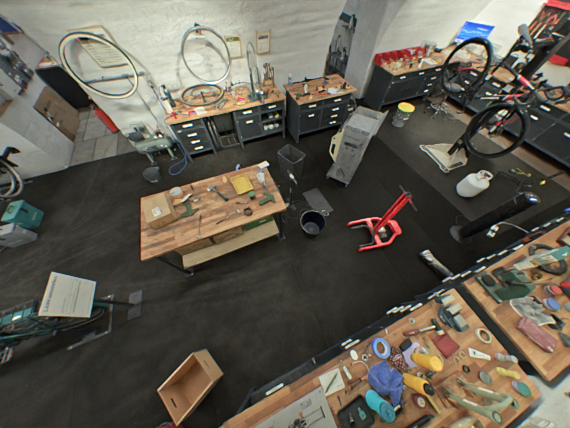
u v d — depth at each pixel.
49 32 2.030
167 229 1.871
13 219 2.553
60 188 3.185
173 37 2.499
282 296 2.315
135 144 3.198
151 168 3.214
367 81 4.547
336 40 5.244
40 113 3.537
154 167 3.204
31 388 1.847
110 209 2.969
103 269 2.469
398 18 3.515
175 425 1.647
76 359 1.970
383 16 3.560
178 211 1.985
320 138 3.973
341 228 2.830
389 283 2.411
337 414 1.170
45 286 2.350
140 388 1.854
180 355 1.996
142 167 3.467
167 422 1.732
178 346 2.038
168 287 2.358
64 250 2.602
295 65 3.568
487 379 1.283
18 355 1.983
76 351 2.006
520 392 1.224
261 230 2.569
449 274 2.365
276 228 2.588
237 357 1.992
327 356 1.631
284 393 1.237
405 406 1.210
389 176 3.403
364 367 1.313
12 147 2.891
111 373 1.913
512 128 3.815
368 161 3.606
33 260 2.524
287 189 3.223
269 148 3.786
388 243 2.616
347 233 2.786
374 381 1.239
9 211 2.574
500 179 3.390
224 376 1.909
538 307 1.477
